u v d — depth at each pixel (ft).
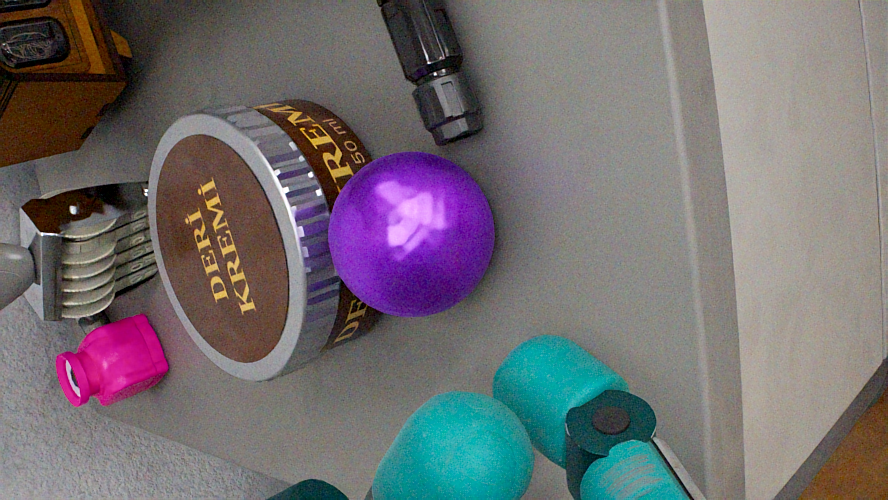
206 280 0.880
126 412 1.474
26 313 1.559
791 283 0.800
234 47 0.943
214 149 0.800
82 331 1.514
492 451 0.406
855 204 0.949
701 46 0.622
